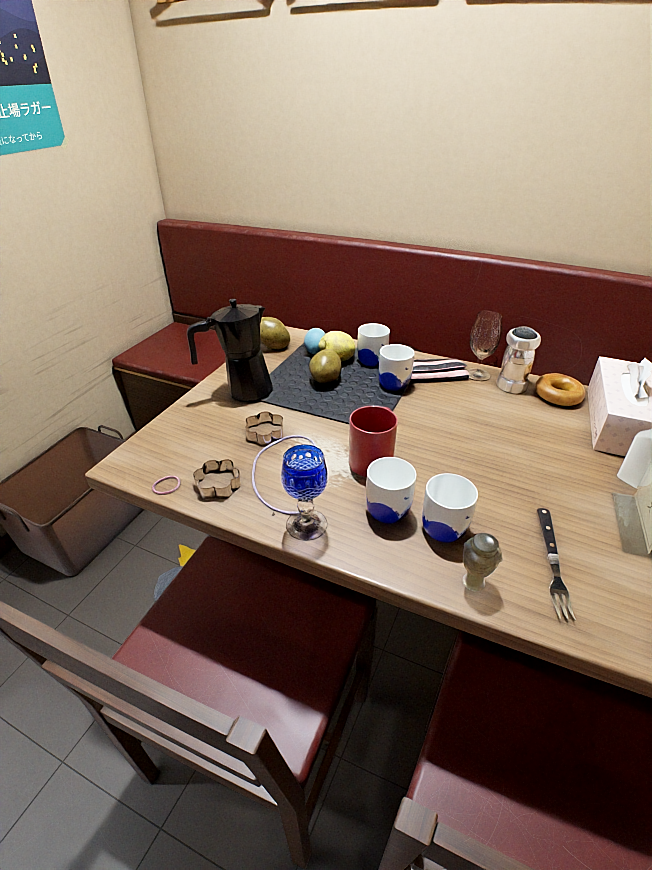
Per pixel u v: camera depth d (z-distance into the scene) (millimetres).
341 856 947
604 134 1184
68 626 1376
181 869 927
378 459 743
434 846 377
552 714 766
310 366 1045
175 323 2062
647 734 733
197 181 1756
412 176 1441
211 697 797
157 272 1945
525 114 1233
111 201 1650
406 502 714
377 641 1339
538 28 1119
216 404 1020
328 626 904
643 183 1205
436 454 880
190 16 1437
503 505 773
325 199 1595
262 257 1730
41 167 1386
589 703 777
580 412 985
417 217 1503
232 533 738
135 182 1723
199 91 1562
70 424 1733
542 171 1290
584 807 657
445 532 688
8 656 1297
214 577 996
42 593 1467
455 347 1608
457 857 367
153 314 1986
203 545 1065
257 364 992
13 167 1310
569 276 1337
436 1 1173
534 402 1016
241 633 893
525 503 776
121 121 1596
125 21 1497
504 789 681
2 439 1496
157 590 1454
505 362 1022
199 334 1969
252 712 778
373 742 1127
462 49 1209
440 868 483
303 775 705
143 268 1870
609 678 563
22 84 1264
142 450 897
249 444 909
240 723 439
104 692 637
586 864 603
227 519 755
